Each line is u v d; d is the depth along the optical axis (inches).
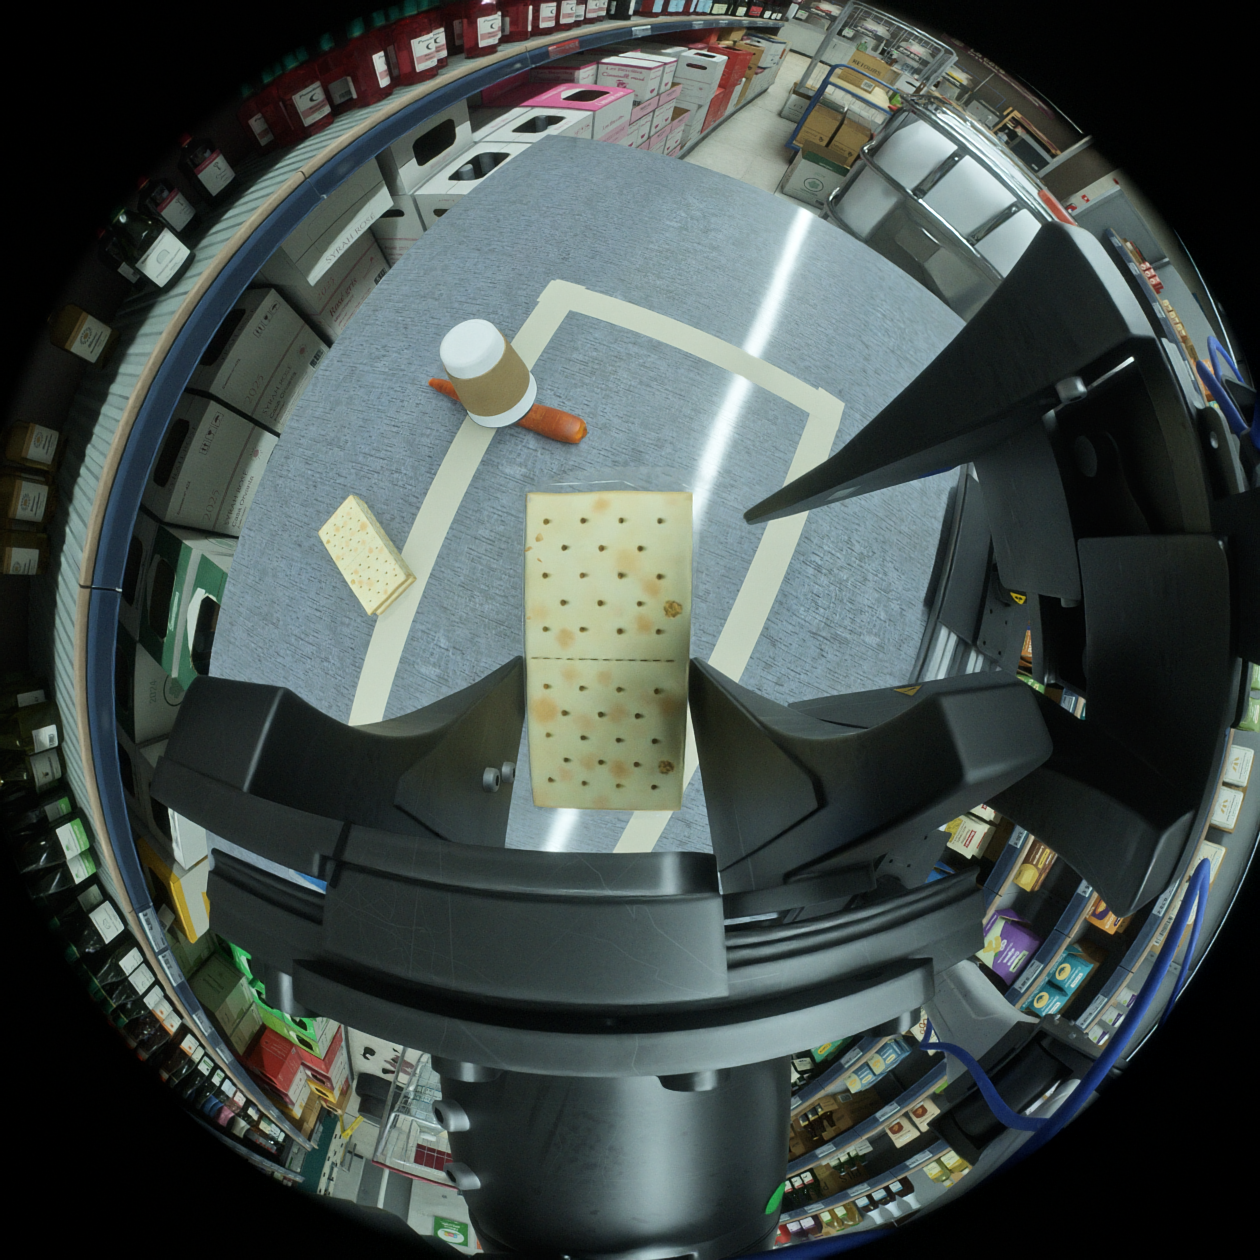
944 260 19.35
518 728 5.21
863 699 4.59
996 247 14.51
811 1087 37.03
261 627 13.77
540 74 15.61
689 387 15.53
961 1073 3.19
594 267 14.87
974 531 15.82
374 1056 48.18
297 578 13.97
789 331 15.96
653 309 15.25
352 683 14.42
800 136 42.64
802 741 2.59
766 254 15.75
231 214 6.74
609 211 14.77
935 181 12.45
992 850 45.45
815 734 2.73
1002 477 3.32
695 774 16.03
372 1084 43.90
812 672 16.45
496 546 14.94
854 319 16.36
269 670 13.87
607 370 15.15
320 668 14.22
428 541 14.63
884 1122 19.43
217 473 20.71
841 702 4.69
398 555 14.30
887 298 16.62
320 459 13.89
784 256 15.86
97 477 7.07
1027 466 2.70
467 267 14.18
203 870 19.34
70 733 6.55
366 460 14.18
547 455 15.03
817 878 2.67
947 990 6.70
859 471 3.27
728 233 15.49
